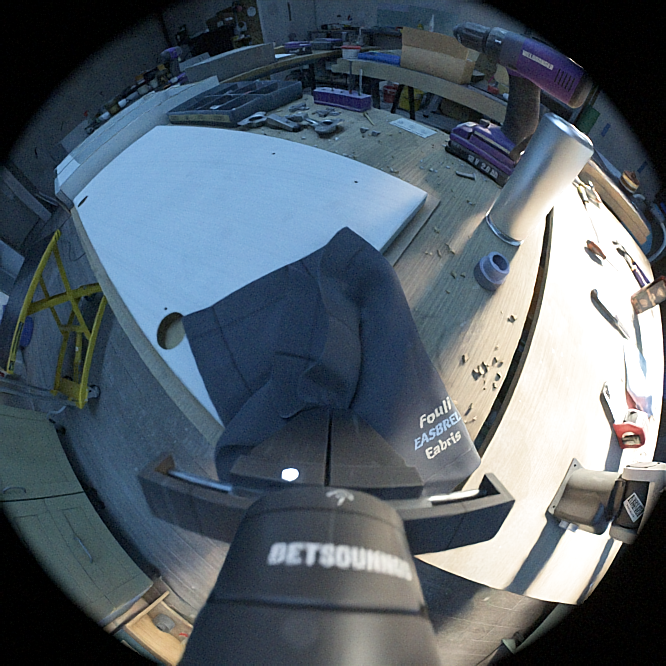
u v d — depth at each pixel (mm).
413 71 523
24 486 333
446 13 708
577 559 134
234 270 196
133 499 805
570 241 325
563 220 345
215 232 213
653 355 227
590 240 303
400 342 154
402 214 209
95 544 472
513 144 201
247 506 65
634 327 255
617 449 189
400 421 154
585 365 246
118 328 1108
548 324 272
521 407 240
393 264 212
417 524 62
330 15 1230
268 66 532
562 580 125
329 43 590
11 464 329
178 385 185
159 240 217
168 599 596
